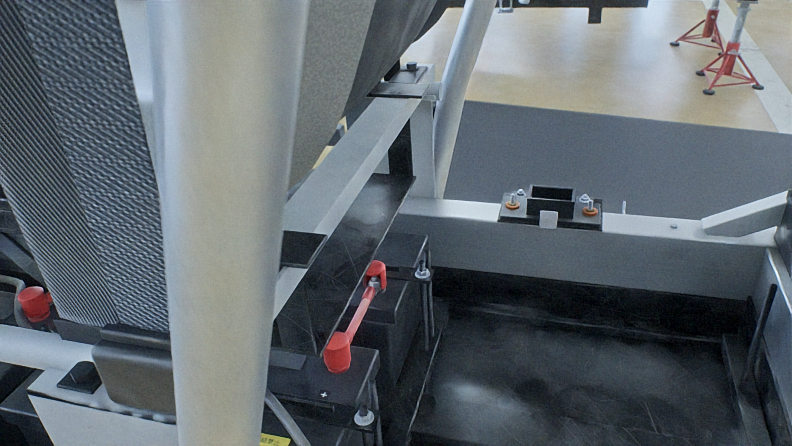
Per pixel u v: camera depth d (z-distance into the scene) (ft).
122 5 2.208
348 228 2.194
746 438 2.225
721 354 2.668
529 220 2.760
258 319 0.708
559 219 2.727
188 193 0.554
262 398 0.874
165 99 0.501
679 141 6.560
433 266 3.055
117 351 1.151
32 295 2.384
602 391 2.537
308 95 1.097
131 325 1.187
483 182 5.798
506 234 2.842
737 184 5.765
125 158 0.932
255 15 0.444
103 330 1.164
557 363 2.688
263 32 0.457
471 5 2.622
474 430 2.356
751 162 6.147
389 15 1.323
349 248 2.084
